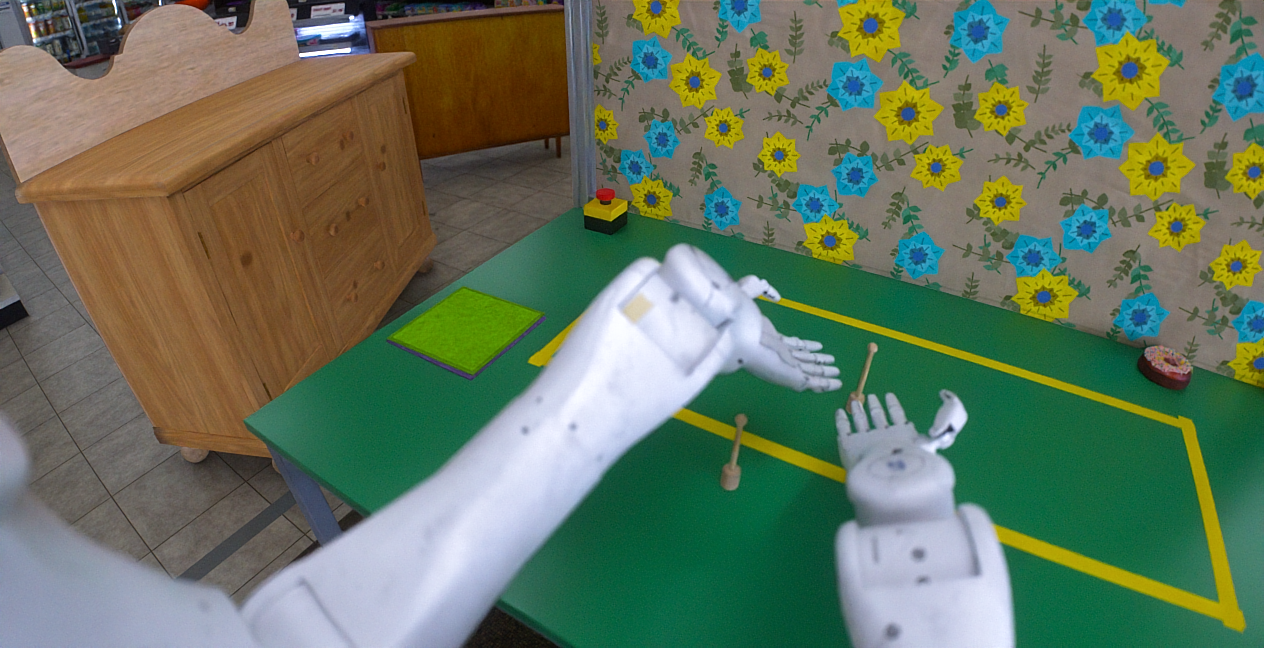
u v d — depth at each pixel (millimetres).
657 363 387
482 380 812
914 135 896
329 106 1673
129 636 162
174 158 1122
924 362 830
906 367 822
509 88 3466
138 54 1380
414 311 961
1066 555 548
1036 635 480
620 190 1267
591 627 516
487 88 3407
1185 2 599
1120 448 668
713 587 548
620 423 374
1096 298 853
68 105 1186
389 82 2050
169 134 1300
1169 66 648
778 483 653
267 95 1595
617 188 1268
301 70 1925
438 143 3450
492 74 3376
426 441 714
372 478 664
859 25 856
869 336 887
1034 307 919
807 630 506
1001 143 829
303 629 276
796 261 1090
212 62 1675
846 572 333
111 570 173
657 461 685
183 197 1131
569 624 518
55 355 2103
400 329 910
